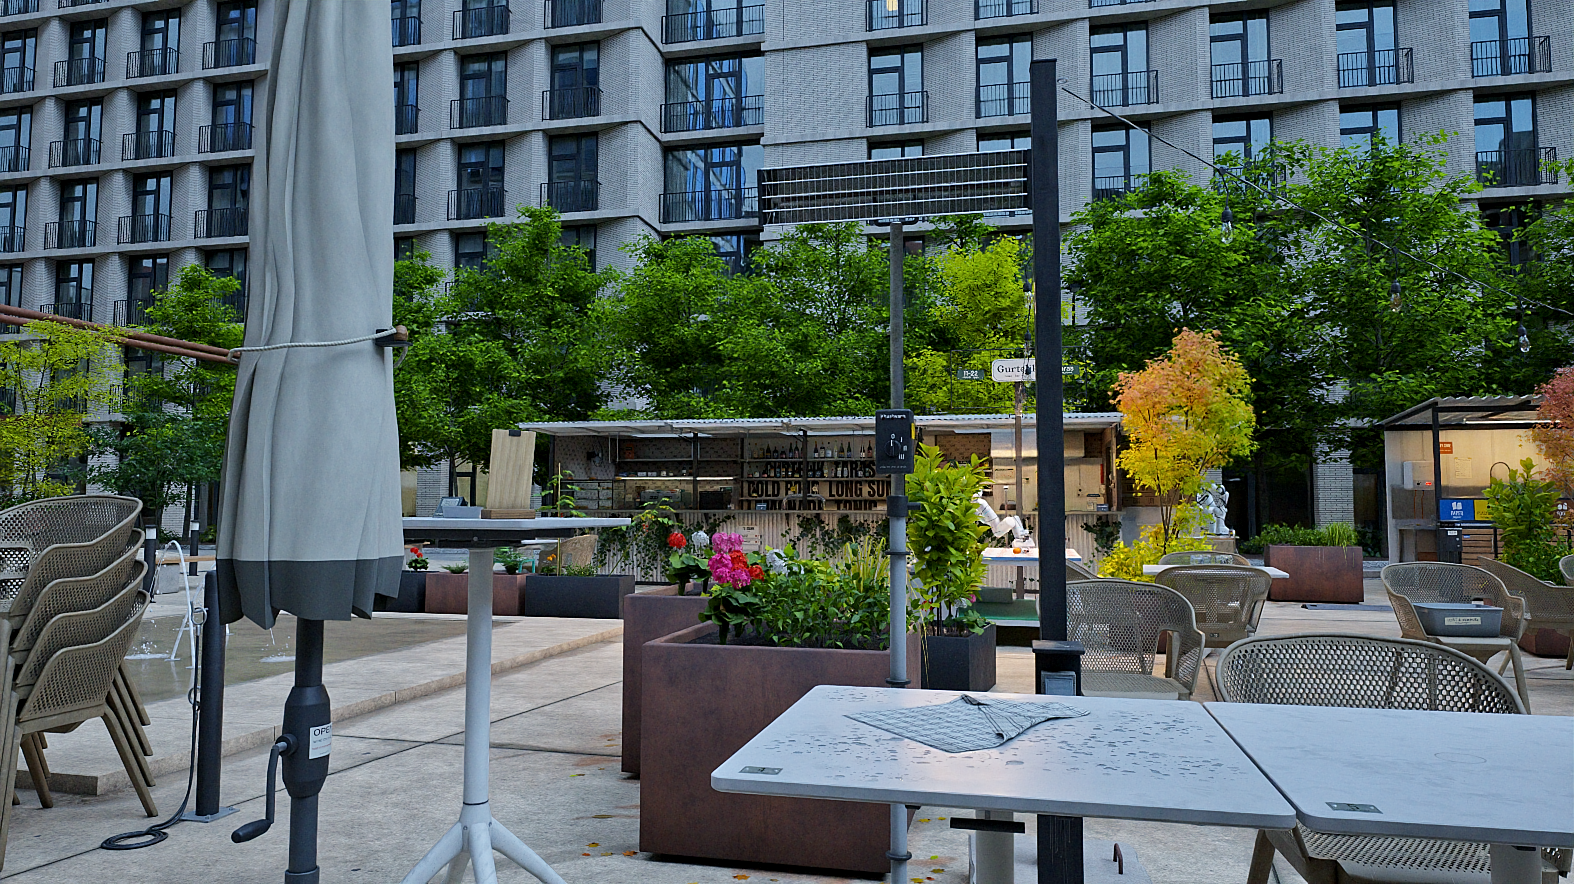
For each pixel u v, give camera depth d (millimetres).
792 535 14265
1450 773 1412
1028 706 1849
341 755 4520
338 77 1898
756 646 3153
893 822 2347
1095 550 13309
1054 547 2832
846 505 16708
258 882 2980
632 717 4147
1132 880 2685
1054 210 2889
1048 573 2830
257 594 1786
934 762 1470
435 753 4566
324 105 1879
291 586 1797
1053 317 2871
